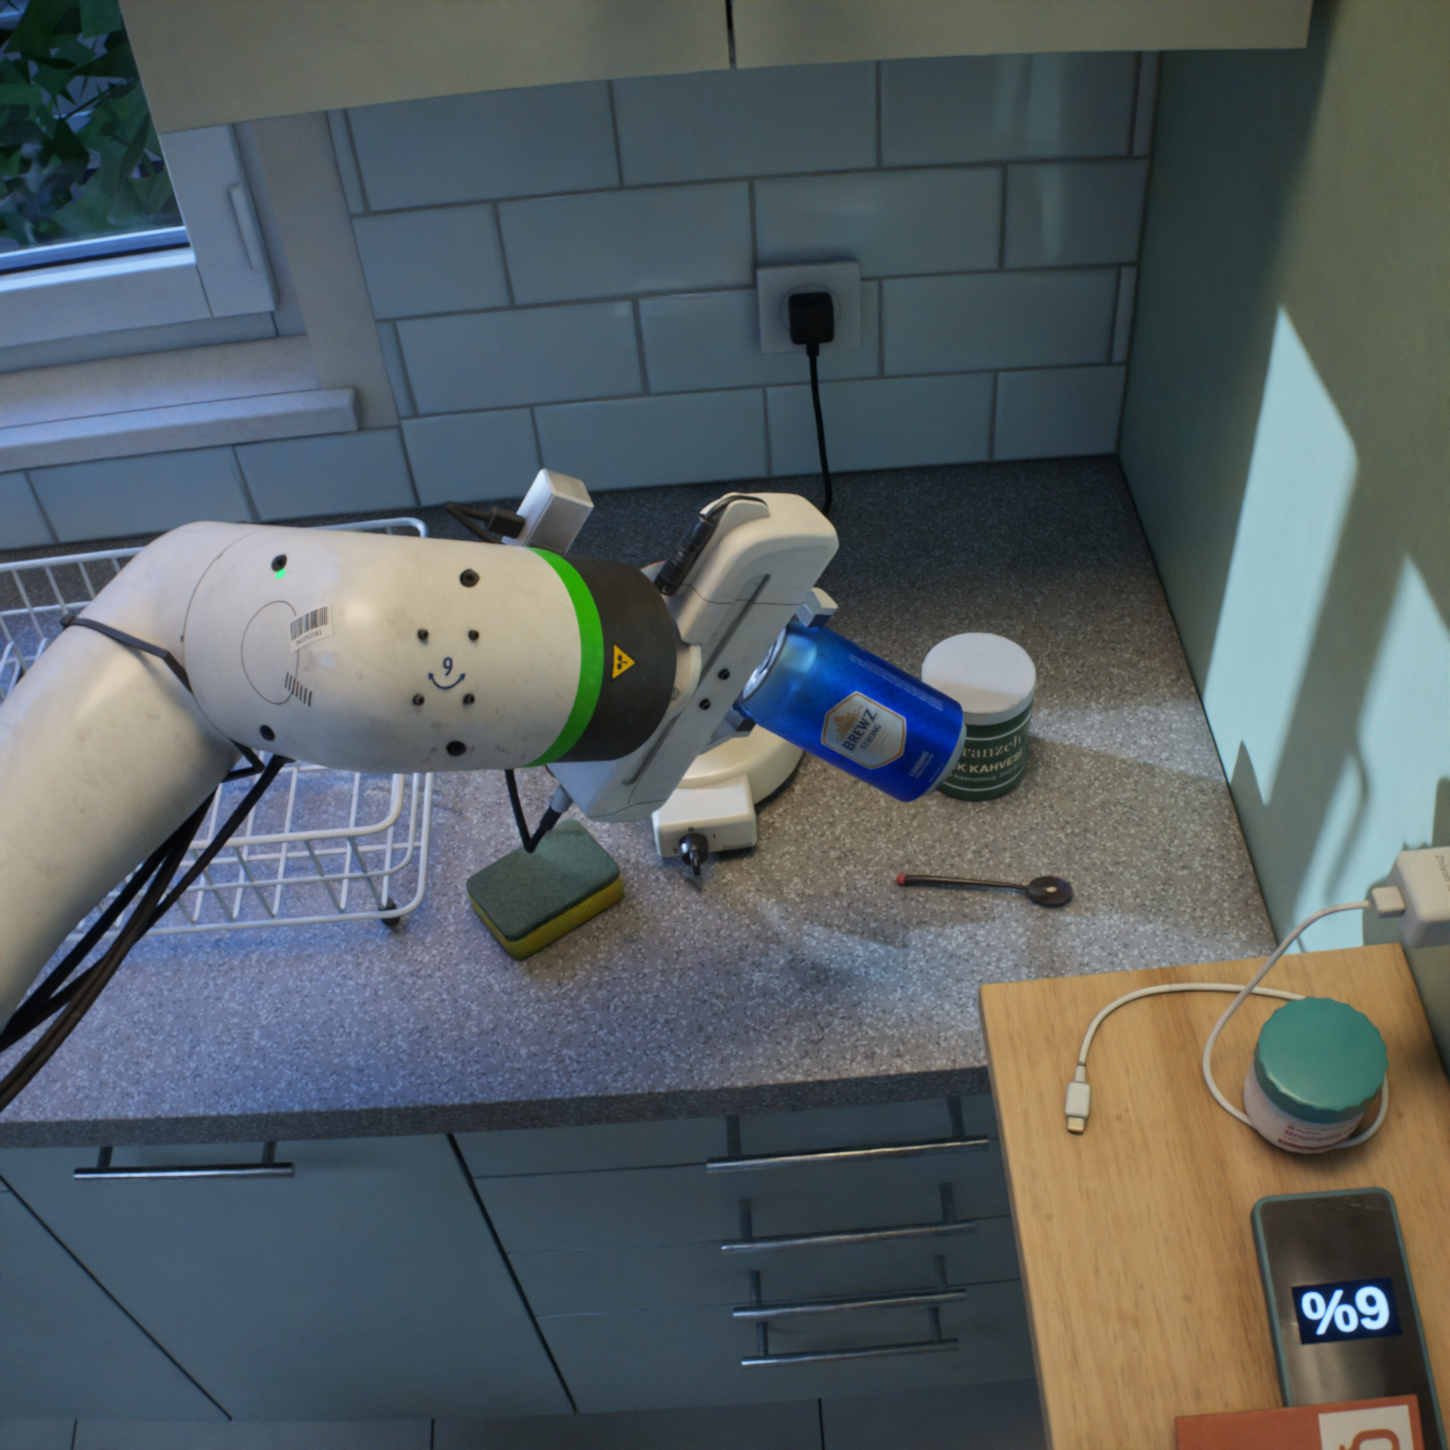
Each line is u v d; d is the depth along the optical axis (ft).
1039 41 2.695
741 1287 4.554
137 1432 5.791
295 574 2.138
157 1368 4.930
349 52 2.633
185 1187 3.945
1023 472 4.742
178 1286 4.420
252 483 4.654
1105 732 4.034
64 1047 3.545
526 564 2.327
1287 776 3.449
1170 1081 2.667
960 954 3.610
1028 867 3.764
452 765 2.283
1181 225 3.849
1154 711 4.073
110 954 2.340
